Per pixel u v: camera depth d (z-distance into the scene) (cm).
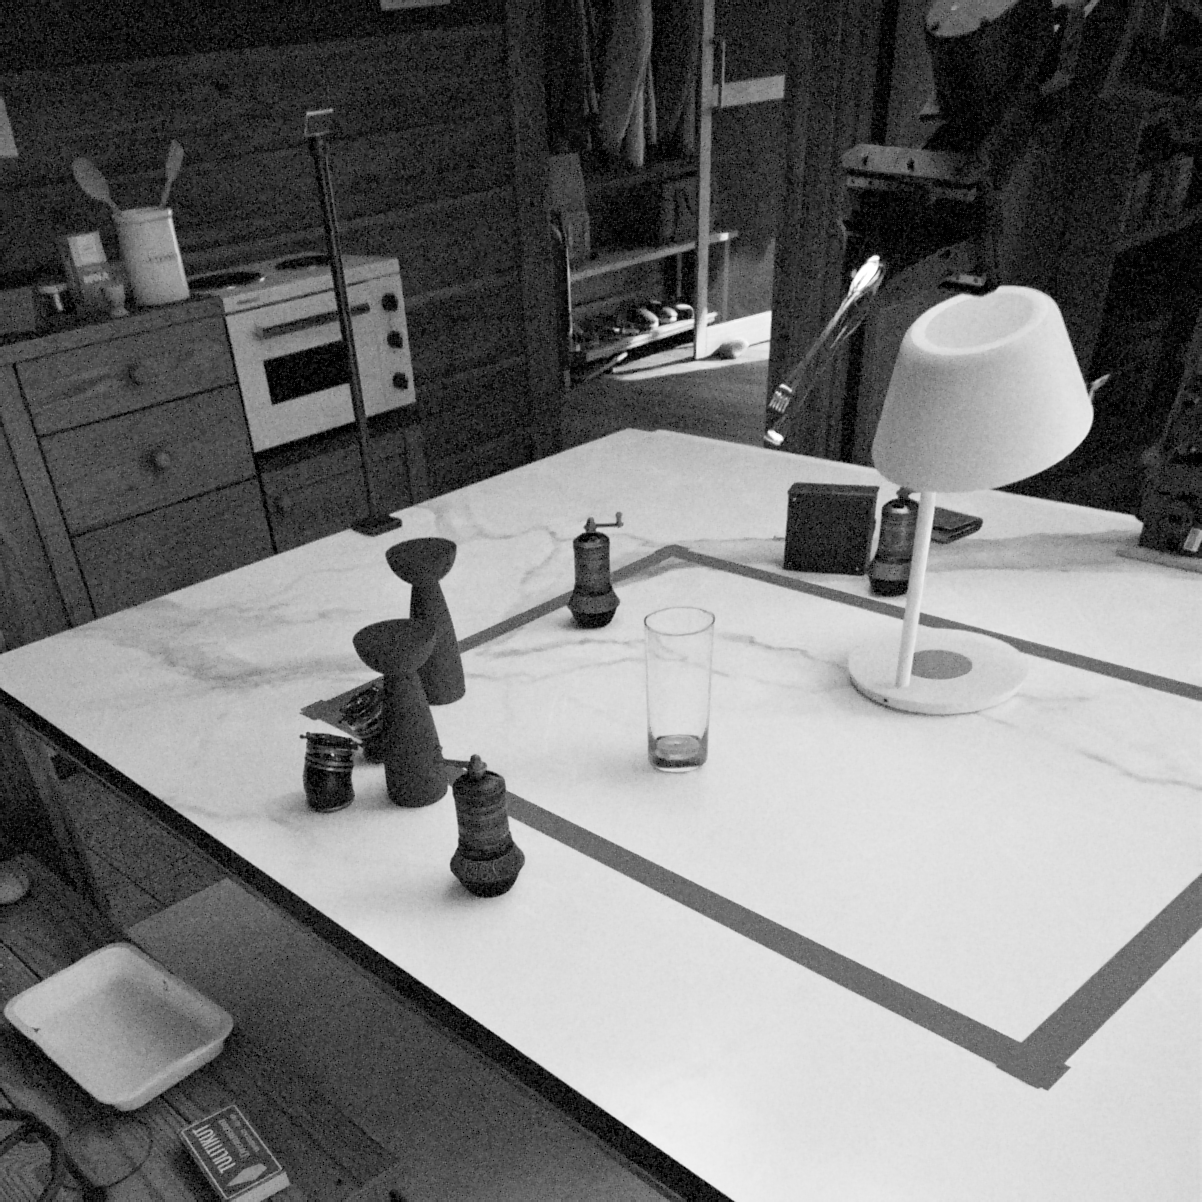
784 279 305.0
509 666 138.7
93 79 267.0
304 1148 108.0
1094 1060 80.3
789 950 92.5
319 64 299.8
